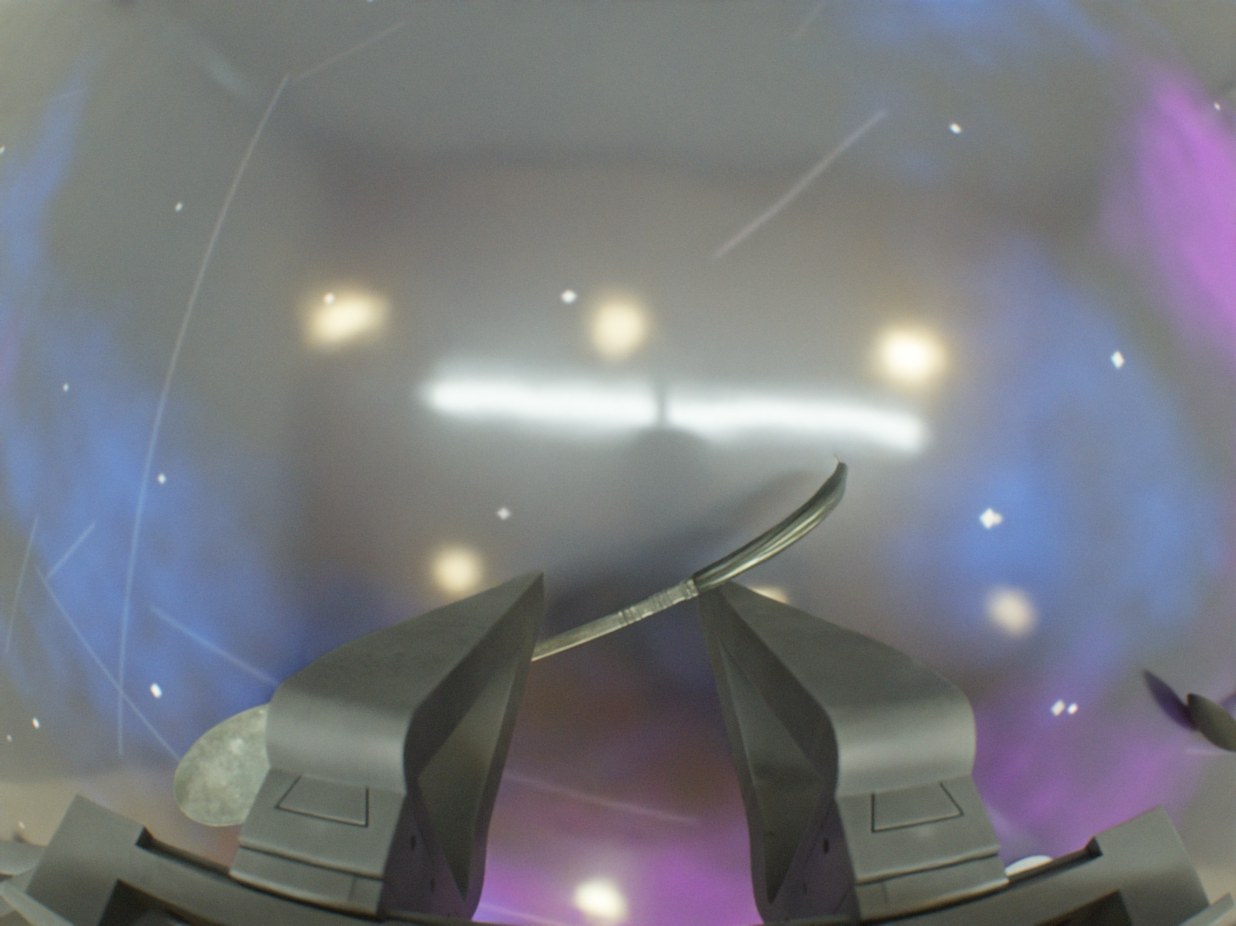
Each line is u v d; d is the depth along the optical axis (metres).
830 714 0.070
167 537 0.195
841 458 0.178
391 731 0.067
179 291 0.193
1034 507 0.174
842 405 0.178
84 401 0.198
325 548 0.189
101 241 0.196
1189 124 0.162
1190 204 0.165
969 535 0.176
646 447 0.182
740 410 0.180
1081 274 0.171
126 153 0.195
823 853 0.067
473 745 0.105
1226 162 0.161
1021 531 0.174
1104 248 0.170
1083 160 0.169
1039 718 0.174
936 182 0.174
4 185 0.205
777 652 0.091
